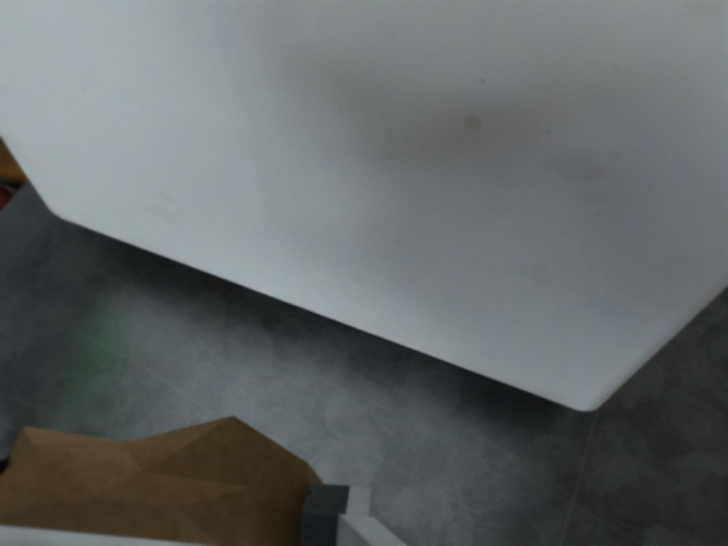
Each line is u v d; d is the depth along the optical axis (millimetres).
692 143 210
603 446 450
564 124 222
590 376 362
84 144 355
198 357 468
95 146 353
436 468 438
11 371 457
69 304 483
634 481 440
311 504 151
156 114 307
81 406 448
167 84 285
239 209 352
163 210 386
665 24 180
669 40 184
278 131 283
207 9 239
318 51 236
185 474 152
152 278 496
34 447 151
